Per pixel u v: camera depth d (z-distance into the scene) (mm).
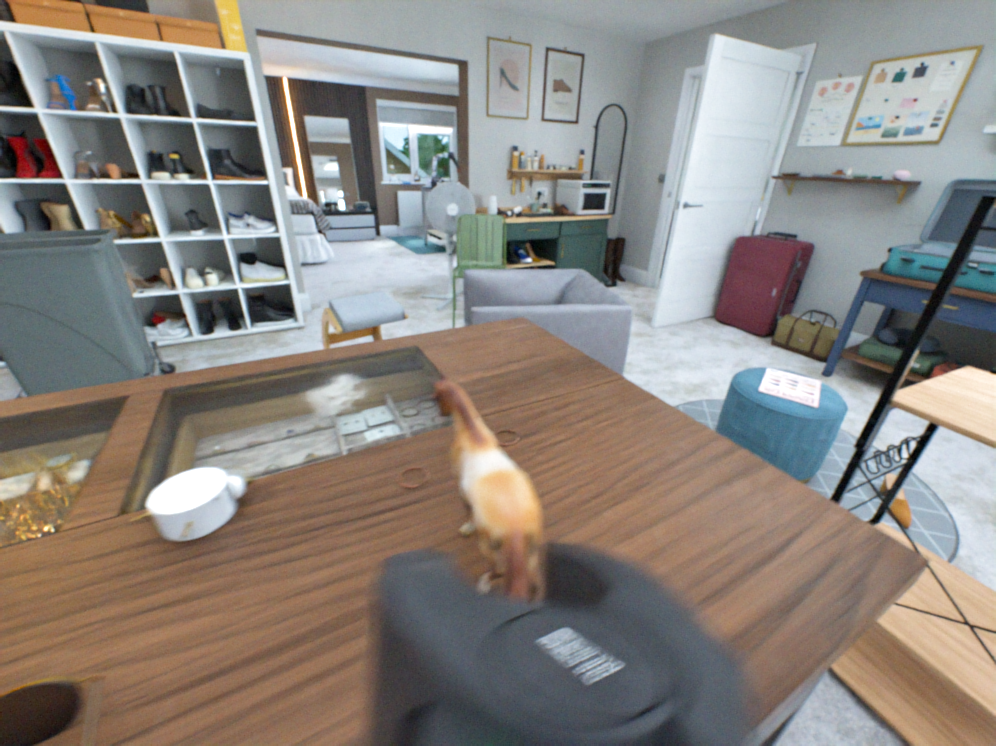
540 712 72
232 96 2868
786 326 3151
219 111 2591
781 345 3209
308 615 345
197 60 2584
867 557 413
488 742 74
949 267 765
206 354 2835
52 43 2279
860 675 1089
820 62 2975
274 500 459
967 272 2139
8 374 2508
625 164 4680
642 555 407
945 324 2668
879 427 926
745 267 3400
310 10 2880
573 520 445
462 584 119
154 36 2323
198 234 2798
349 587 368
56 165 2431
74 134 2588
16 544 399
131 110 2418
